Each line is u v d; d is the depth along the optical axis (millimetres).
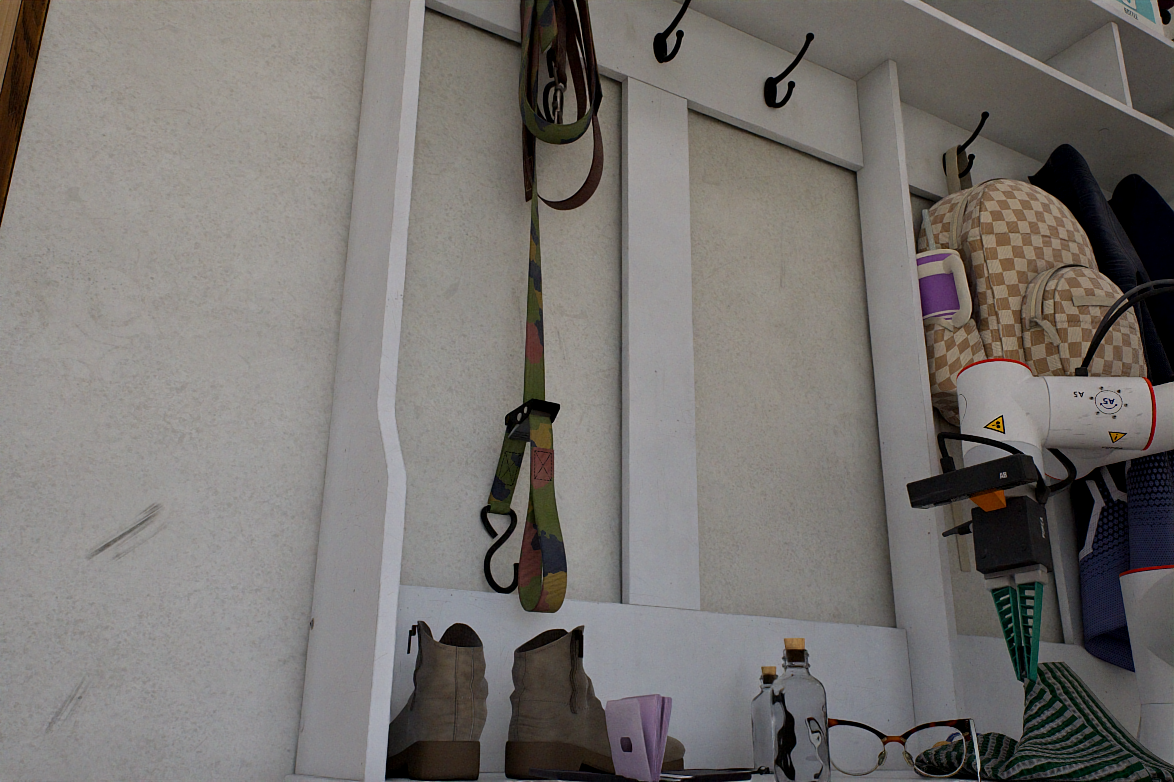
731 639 1128
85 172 933
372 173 1002
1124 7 1756
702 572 1168
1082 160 1615
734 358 1288
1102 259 1490
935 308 1370
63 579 832
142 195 954
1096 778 846
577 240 1209
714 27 1404
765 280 1357
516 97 1222
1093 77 1686
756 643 1145
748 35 1438
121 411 891
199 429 921
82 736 808
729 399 1264
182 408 918
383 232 932
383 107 1010
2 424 841
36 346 870
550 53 1164
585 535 1100
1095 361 1317
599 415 1155
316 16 1108
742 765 1089
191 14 1032
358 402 905
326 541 913
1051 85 1548
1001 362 1108
